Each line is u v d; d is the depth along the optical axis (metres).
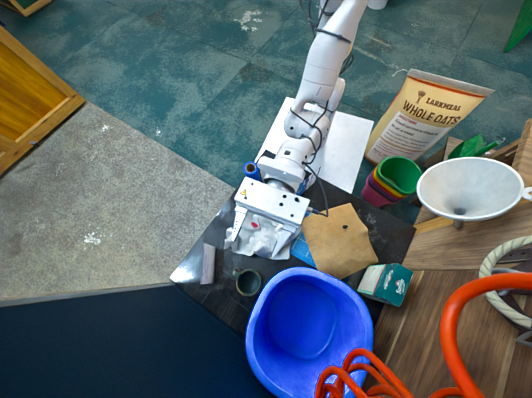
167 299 0.530
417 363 0.397
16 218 1.694
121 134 1.935
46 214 1.695
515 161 0.779
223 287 0.643
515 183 0.361
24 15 2.540
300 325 0.594
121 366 0.272
